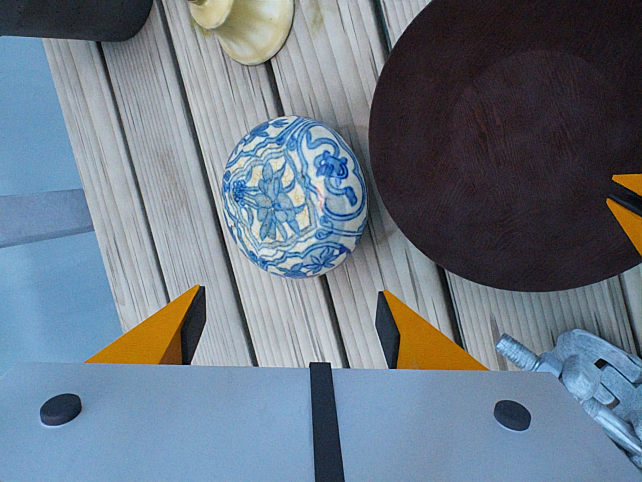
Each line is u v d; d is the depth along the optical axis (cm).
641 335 26.8
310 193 28.7
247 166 30.9
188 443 6.9
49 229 59.5
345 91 34.1
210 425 7.3
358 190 29.2
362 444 7.1
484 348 31.8
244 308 43.3
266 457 6.8
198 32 40.6
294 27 35.5
